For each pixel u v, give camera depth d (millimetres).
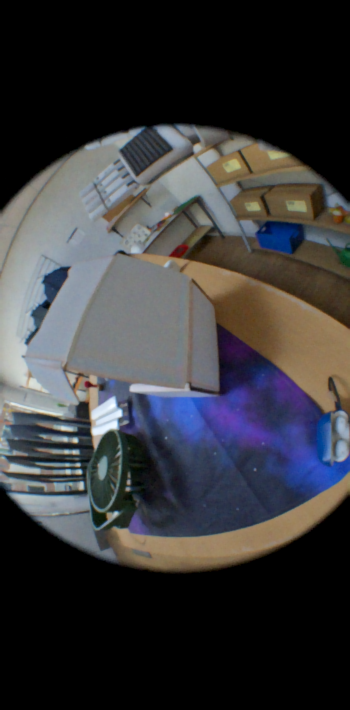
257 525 73
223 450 146
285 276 1019
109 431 244
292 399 119
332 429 65
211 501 121
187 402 209
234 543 70
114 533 1071
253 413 143
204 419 179
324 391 98
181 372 131
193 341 155
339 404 68
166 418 224
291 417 111
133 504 130
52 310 119
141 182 103
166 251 2193
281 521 61
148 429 225
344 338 94
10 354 1750
